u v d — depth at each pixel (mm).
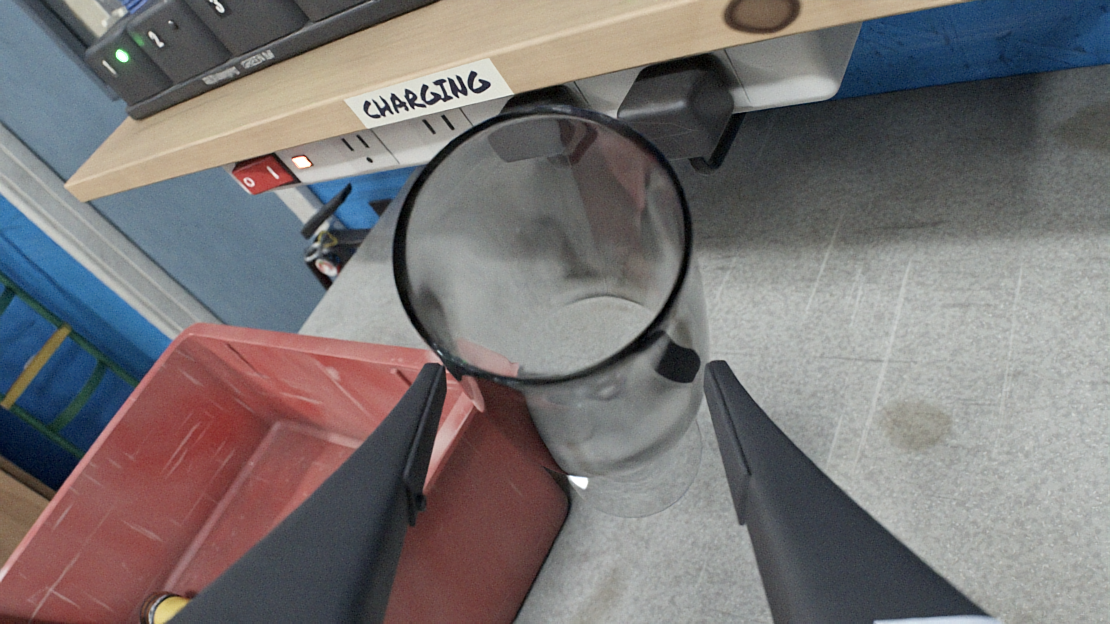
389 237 801
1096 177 404
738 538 387
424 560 371
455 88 293
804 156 545
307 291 1542
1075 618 284
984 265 410
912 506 350
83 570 565
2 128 1580
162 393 608
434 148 357
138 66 501
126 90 535
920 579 108
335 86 344
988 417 356
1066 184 413
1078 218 395
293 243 1392
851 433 391
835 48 241
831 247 478
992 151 457
